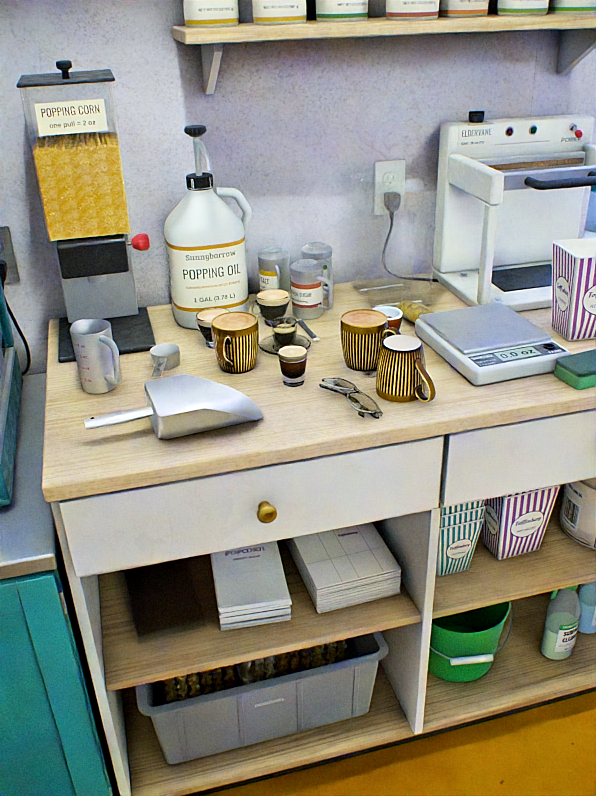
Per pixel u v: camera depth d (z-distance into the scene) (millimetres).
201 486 1130
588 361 1279
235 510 1166
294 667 1651
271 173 1586
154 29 1403
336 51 1507
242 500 1161
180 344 1458
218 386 1240
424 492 1250
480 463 1253
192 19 1320
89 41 1384
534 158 1596
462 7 1415
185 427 1127
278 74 1498
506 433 1238
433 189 1697
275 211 1626
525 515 1501
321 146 1587
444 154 1582
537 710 1747
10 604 1129
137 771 1519
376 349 1312
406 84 1573
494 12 1551
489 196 1427
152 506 1123
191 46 1434
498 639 1660
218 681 1615
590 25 1421
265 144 1555
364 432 1163
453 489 1264
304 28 1294
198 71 1457
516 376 1292
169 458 1112
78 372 1365
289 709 1536
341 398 1256
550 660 1739
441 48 1558
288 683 1489
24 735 1265
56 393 1297
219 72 1468
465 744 1675
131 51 1410
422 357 1220
